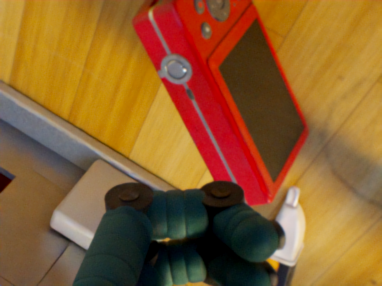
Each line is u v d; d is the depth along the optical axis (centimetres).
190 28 24.8
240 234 17.0
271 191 27.9
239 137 26.7
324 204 33.4
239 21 27.2
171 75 26.2
